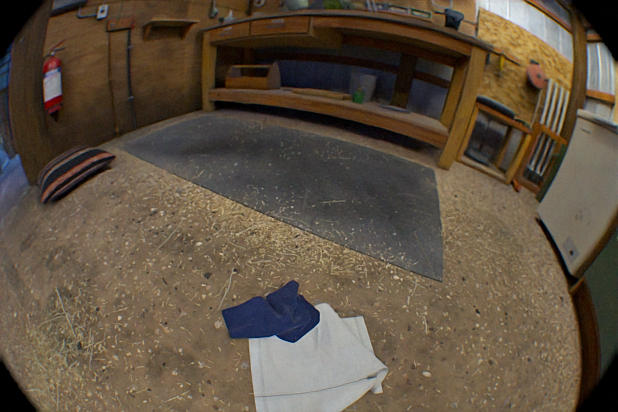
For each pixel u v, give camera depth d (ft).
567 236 1.598
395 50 4.220
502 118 3.236
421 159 4.007
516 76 3.074
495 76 3.505
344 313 1.269
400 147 4.452
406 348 1.055
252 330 1.070
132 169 2.511
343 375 0.841
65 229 1.340
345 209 2.211
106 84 2.753
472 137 5.074
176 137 3.668
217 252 1.566
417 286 1.481
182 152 3.052
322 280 1.477
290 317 1.101
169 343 0.907
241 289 1.335
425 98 5.183
